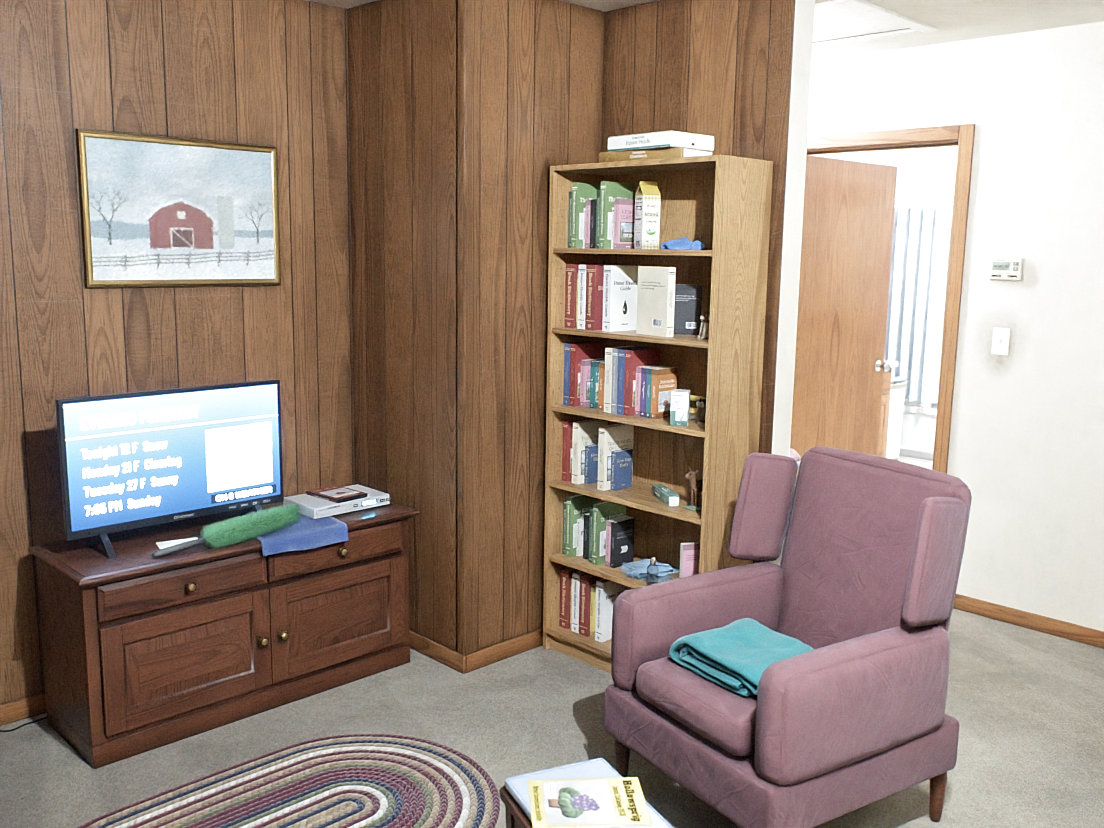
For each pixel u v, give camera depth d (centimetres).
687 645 273.3
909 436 773.2
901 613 273.6
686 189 354.6
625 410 357.0
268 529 328.4
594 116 380.7
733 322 326.3
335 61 378.6
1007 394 420.1
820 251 506.9
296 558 335.8
